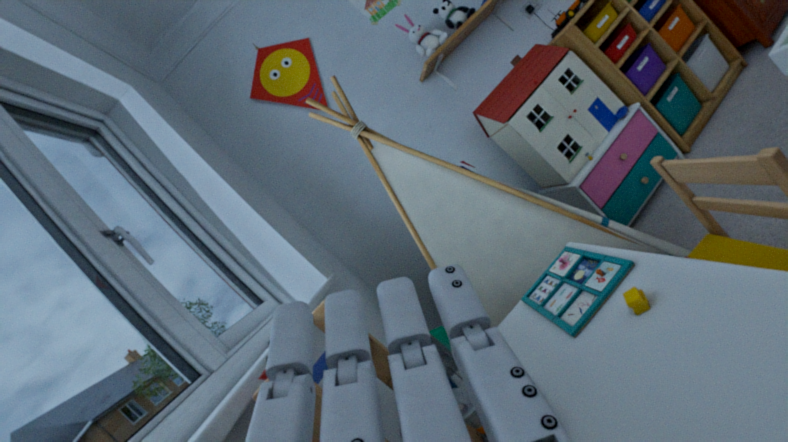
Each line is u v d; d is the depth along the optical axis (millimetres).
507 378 78
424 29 1679
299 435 75
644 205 1536
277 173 1782
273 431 74
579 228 1023
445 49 1644
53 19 1054
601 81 1523
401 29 1727
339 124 1274
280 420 77
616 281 546
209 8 1725
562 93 1511
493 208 1105
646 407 351
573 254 731
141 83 1426
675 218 1282
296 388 87
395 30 1821
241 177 1548
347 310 112
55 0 1074
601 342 489
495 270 1074
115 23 1379
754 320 313
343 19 1807
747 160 462
